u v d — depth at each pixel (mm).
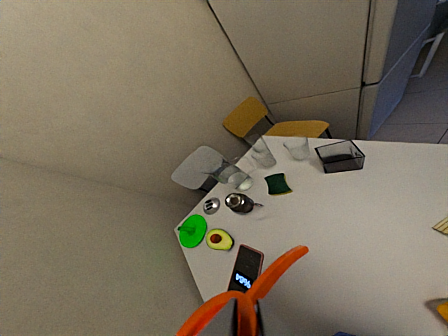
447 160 260
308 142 478
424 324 177
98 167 671
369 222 266
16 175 453
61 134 558
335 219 299
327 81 689
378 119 853
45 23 441
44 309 217
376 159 328
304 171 415
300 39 584
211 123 919
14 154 512
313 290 250
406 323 184
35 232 318
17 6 406
